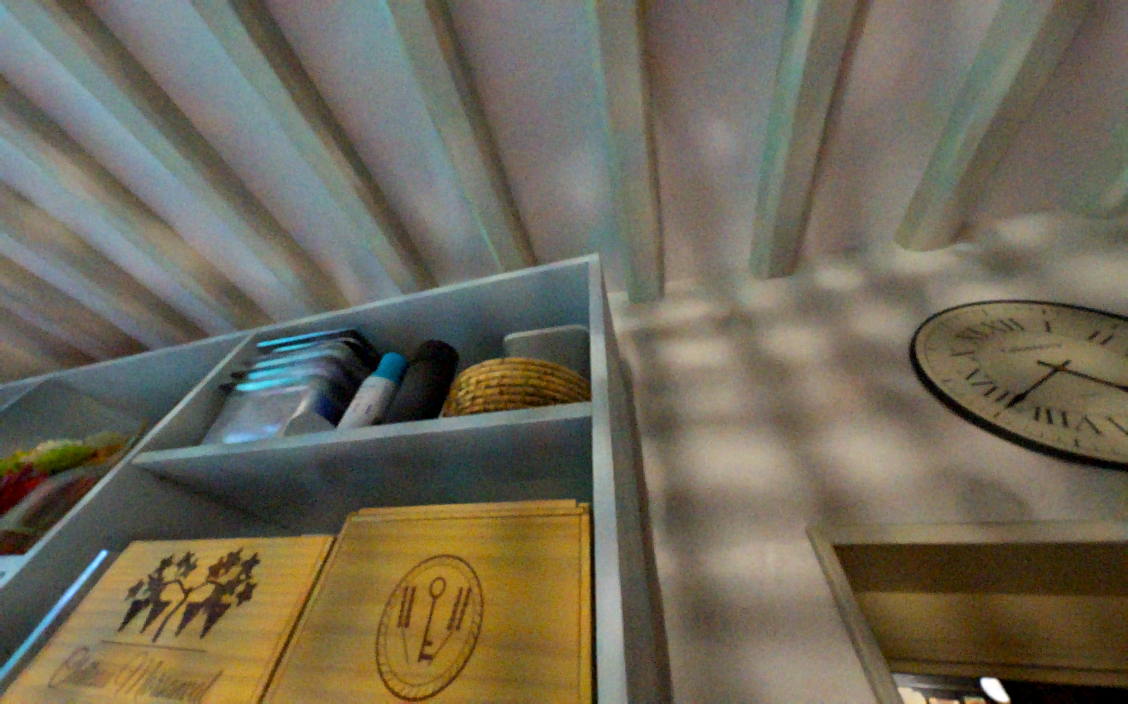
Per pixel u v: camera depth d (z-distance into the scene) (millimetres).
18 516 702
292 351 659
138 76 726
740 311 875
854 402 639
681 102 720
